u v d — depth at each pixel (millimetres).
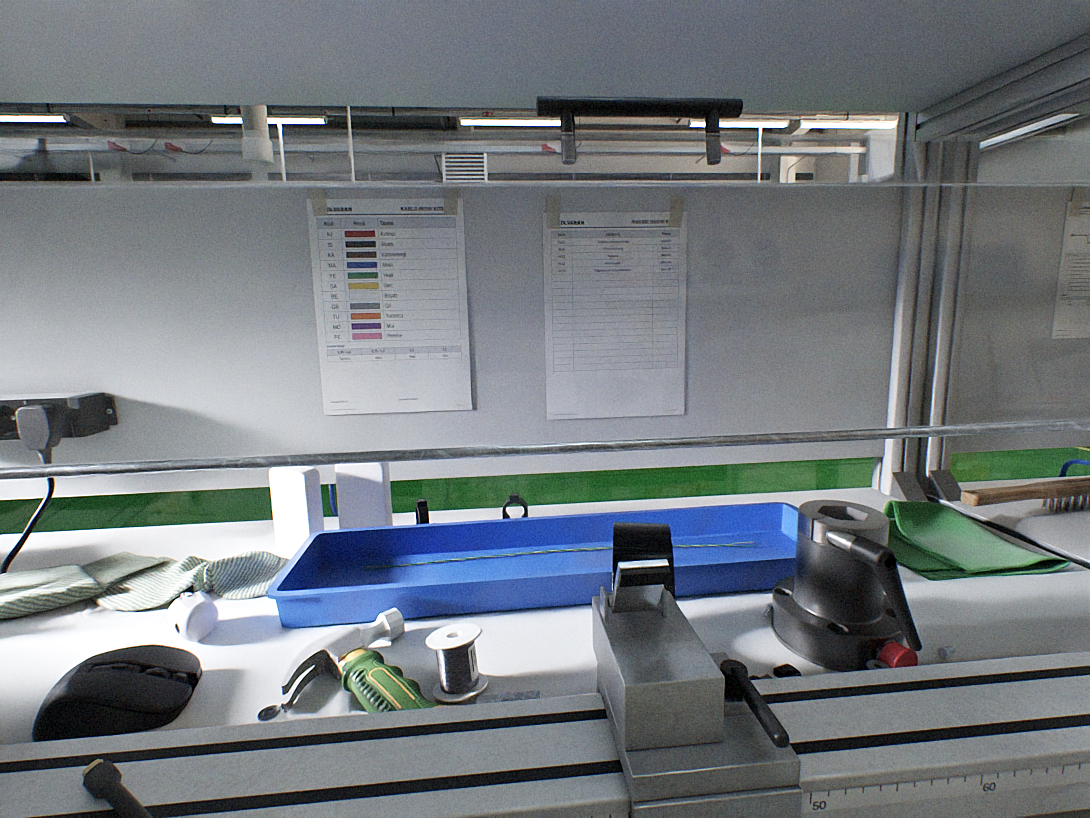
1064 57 575
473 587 536
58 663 480
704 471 3902
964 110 696
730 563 556
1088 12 514
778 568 571
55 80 607
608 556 659
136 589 597
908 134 789
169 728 400
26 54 547
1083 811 318
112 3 464
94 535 769
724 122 7809
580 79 636
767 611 527
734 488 3517
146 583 610
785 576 574
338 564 654
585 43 551
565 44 552
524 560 653
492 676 449
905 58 601
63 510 3393
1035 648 469
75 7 468
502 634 508
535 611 546
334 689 438
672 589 413
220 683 448
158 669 426
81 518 3246
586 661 466
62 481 751
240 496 3585
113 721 391
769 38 550
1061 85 586
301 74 606
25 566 675
